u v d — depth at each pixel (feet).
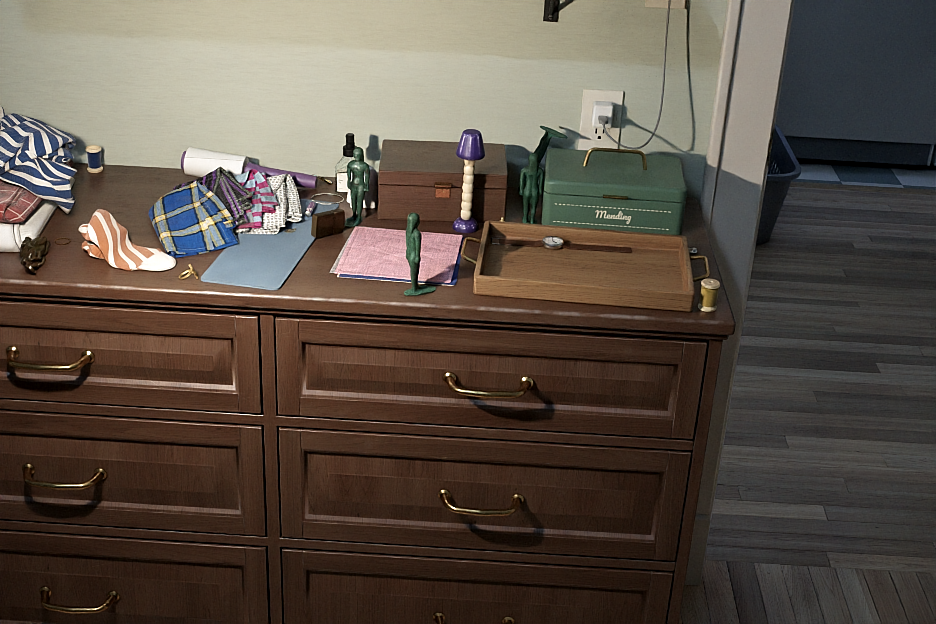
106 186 7.120
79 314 6.170
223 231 6.479
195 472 6.569
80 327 6.205
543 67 7.149
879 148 15.883
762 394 10.959
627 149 7.348
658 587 6.776
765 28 6.940
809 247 13.784
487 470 6.506
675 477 6.453
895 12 15.053
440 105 7.275
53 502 6.701
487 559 6.748
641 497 6.534
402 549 6.741
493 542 6.687
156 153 7.481
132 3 7.080
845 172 15.895
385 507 6.628
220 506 6.688
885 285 13.014
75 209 6.817
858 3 15.024
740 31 6.953
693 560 8.541
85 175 7.251
